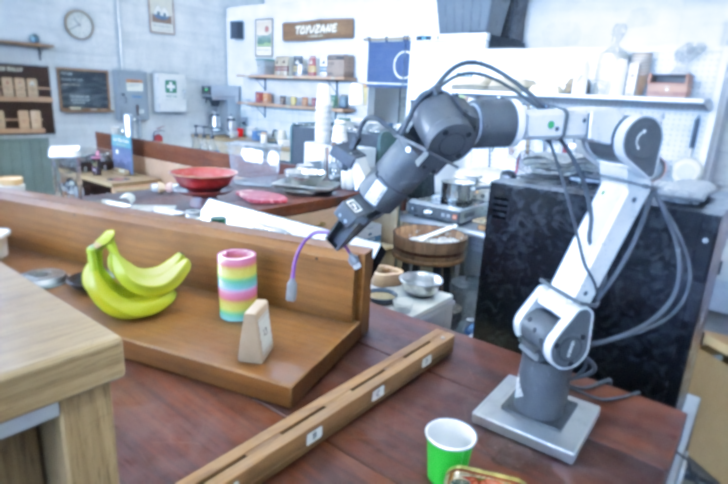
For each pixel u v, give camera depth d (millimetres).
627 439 751
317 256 986
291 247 1013
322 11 5972
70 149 1943
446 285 2541
